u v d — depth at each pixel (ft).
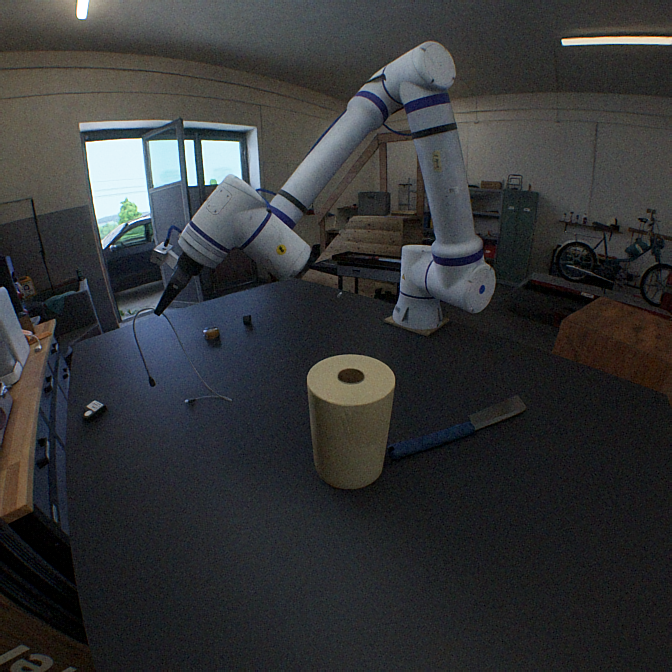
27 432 1.780
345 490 1.436
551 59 7.261
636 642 0.426
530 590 0.792
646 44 4.005
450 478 1.443
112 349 3.068
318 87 13.665
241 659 0.663
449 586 0.899
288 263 1.782
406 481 1.461
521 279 14.563
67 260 8.505
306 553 1.106
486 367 2.482
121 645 0.616
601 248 11.630
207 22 6.494
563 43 5.742
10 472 1.363
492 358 2.624
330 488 1.452
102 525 1.109
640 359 2.503
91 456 1.544
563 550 0.906
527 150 12.615
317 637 0.758
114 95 7.503
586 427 1.603
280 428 1.908
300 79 12.445
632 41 4.065
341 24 7.448
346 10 6.572
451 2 5.544
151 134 9.488
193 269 1.650
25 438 1.711
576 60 6.673
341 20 7.186
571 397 1.936
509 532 1.074
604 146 9.492
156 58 7.902
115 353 2.968
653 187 8.413
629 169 9.012
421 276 2.916
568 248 9.106
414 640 0.717
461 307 2.582
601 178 10.300
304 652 0.703
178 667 0.596
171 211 10.879
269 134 13.334
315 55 9.875
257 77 11.471
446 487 1.391
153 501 1.308
